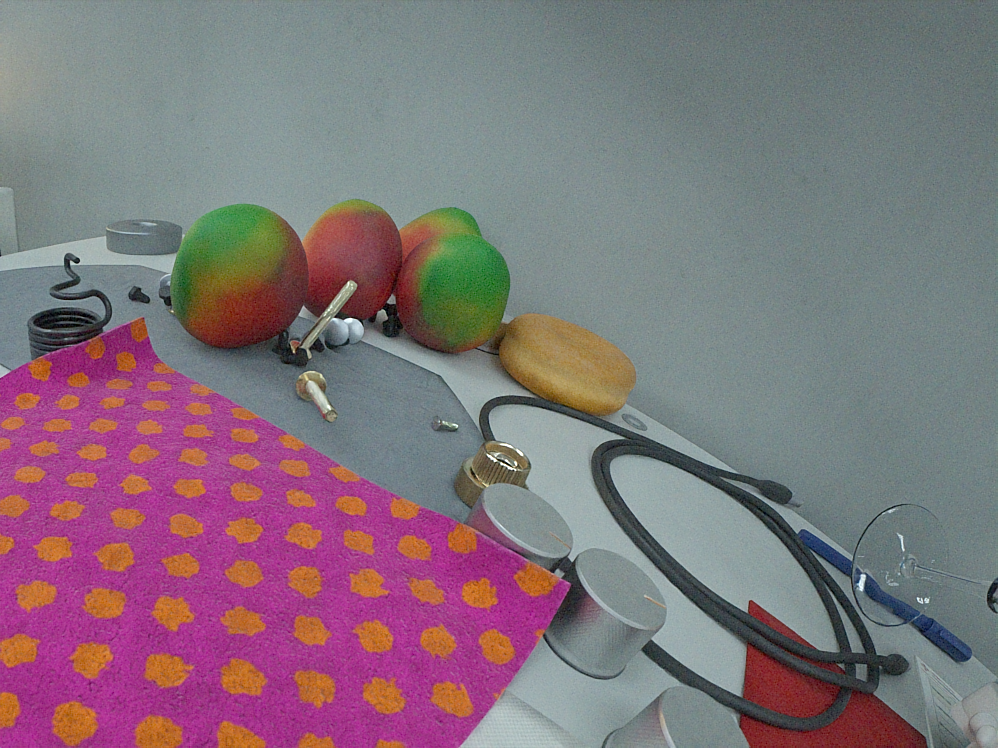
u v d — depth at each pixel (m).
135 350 0.256
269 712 0.135
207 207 0.502
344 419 0.236
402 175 0.344
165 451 0.208
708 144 0.177
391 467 0.211
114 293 0.354
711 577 0.180
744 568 0.186
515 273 0.327
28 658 0.143
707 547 0.194
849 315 0.162
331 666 0.145
